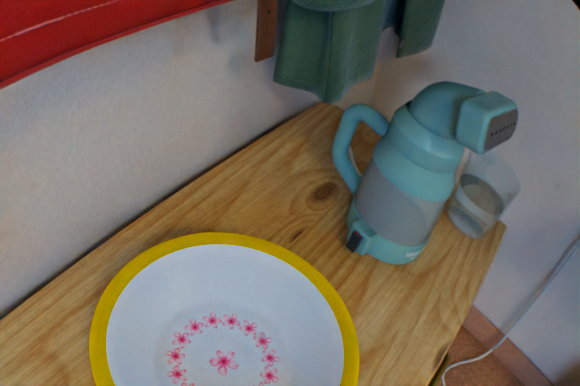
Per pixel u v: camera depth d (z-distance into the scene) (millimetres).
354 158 573
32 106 337
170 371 416
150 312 427
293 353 419
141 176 504
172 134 492
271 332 434
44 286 507
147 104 431
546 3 395
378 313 451
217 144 569
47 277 501
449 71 667
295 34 443
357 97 798
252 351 425
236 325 438
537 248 733
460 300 460
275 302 435
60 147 391
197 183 540
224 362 420
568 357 782
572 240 644
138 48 369
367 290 465
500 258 832
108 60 357
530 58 504
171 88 437
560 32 412
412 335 438
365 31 438
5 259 434
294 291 423
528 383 918
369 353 429
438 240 504
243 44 462
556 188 620
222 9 398
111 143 434
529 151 629
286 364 418
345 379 365
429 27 553
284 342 428
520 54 516
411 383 412
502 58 554
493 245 505
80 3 169
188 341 430
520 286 821
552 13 399
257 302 442
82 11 173
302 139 589
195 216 513
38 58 185
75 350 432
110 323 395
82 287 467
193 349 426
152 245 492
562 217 641
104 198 484
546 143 585
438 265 485
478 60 599
